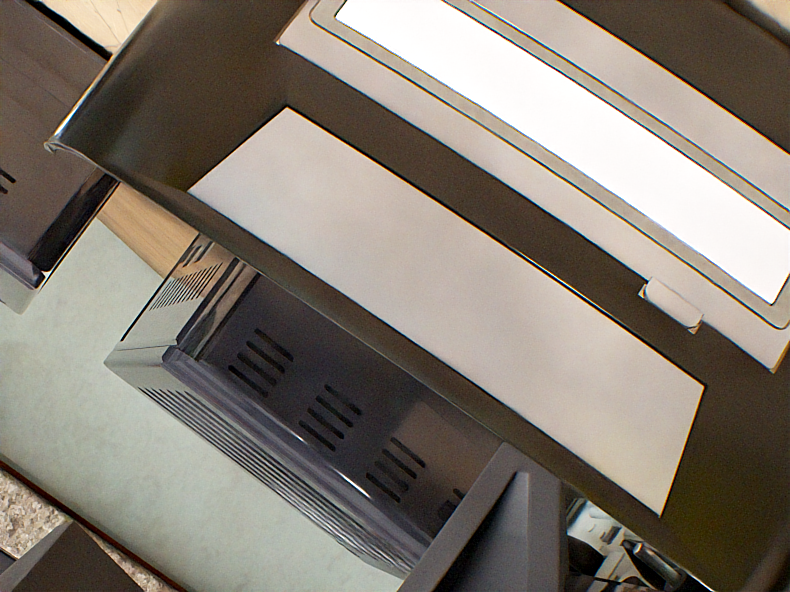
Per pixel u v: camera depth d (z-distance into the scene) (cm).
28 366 54.2
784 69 13.1
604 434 12.8
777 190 12.9
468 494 18.1
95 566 7.6
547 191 13.3
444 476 30.3
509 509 17.9
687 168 13.1
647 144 13.2
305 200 13.6
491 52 13.6
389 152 13.5
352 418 29.6
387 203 13.5
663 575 16.1
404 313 13.3
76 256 53.6
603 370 12.9
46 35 31.3
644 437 12.8
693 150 13.1
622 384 12.9
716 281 12.9
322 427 29.5
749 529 12.5
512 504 17.9
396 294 13.3
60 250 32.2
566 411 12.9
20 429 55.1
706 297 12.9
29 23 31.2
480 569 17.7
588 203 13.2
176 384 30.6
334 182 13.6
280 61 13.8
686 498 12.6
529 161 13.3
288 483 34.3
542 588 16.6
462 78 13.6
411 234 13.4
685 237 13.0
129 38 14.4
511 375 13.0
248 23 13.9
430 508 30.3
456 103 13.5
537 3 13.6
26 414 55.0
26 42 31.3
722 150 13.1
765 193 13.0
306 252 13.5
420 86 13.6
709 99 13.2
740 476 12.6
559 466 12.8
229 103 13.8
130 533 60.2
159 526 61.0
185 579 63.0
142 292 56.0
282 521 65.2
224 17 14.0
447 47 13.6
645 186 13.1
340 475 29.7
